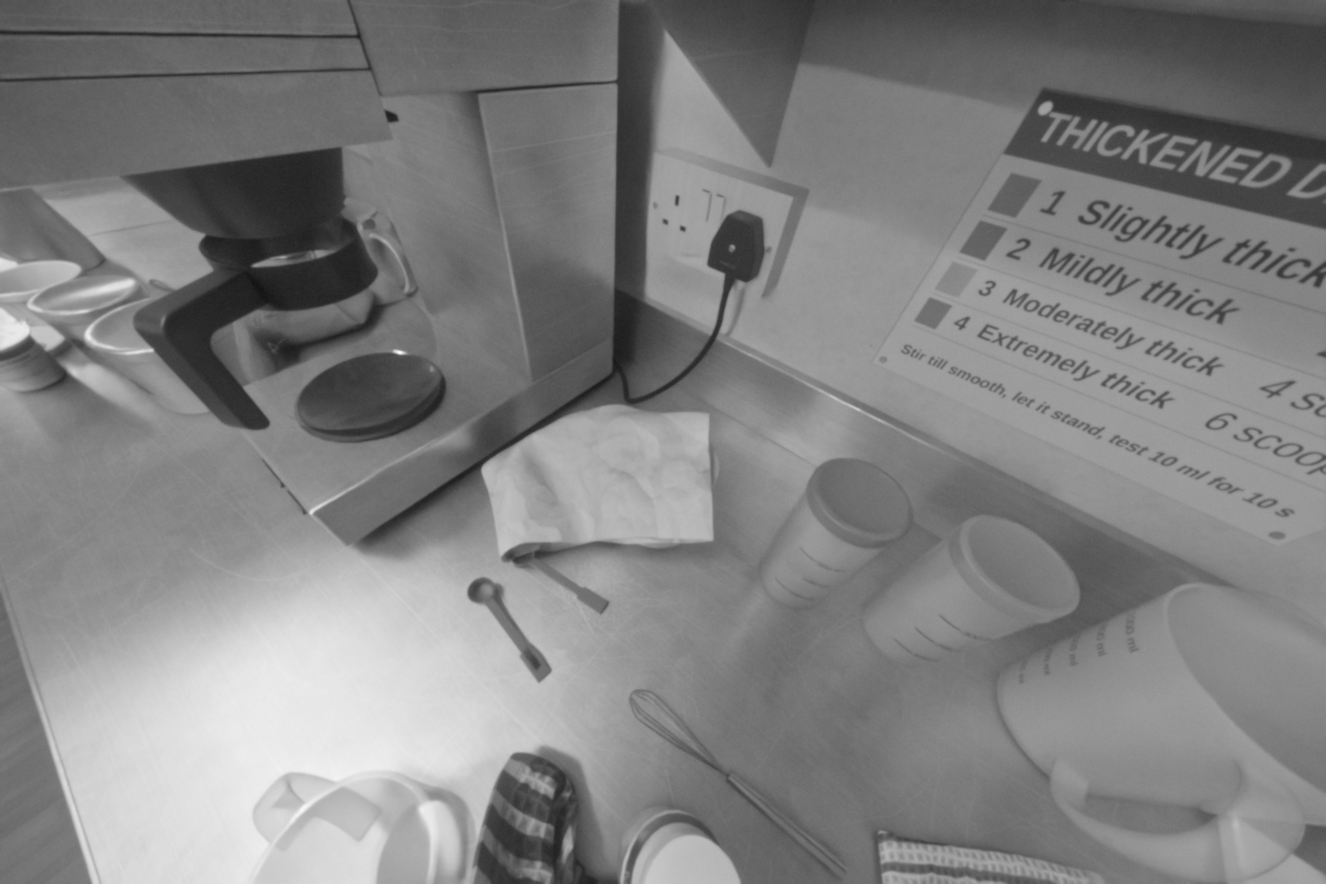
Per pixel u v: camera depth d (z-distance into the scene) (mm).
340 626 330
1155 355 269
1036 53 233
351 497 337
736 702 320
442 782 273
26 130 149
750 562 400
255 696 295
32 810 861
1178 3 164
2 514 365
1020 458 357
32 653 300
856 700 328
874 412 412
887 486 294
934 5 247
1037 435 337
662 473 344
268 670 306
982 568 256
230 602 334
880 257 338
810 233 361
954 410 369
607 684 320
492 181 293
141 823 248
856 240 342
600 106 326
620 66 383
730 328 472
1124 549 335
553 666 325
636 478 341
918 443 394
